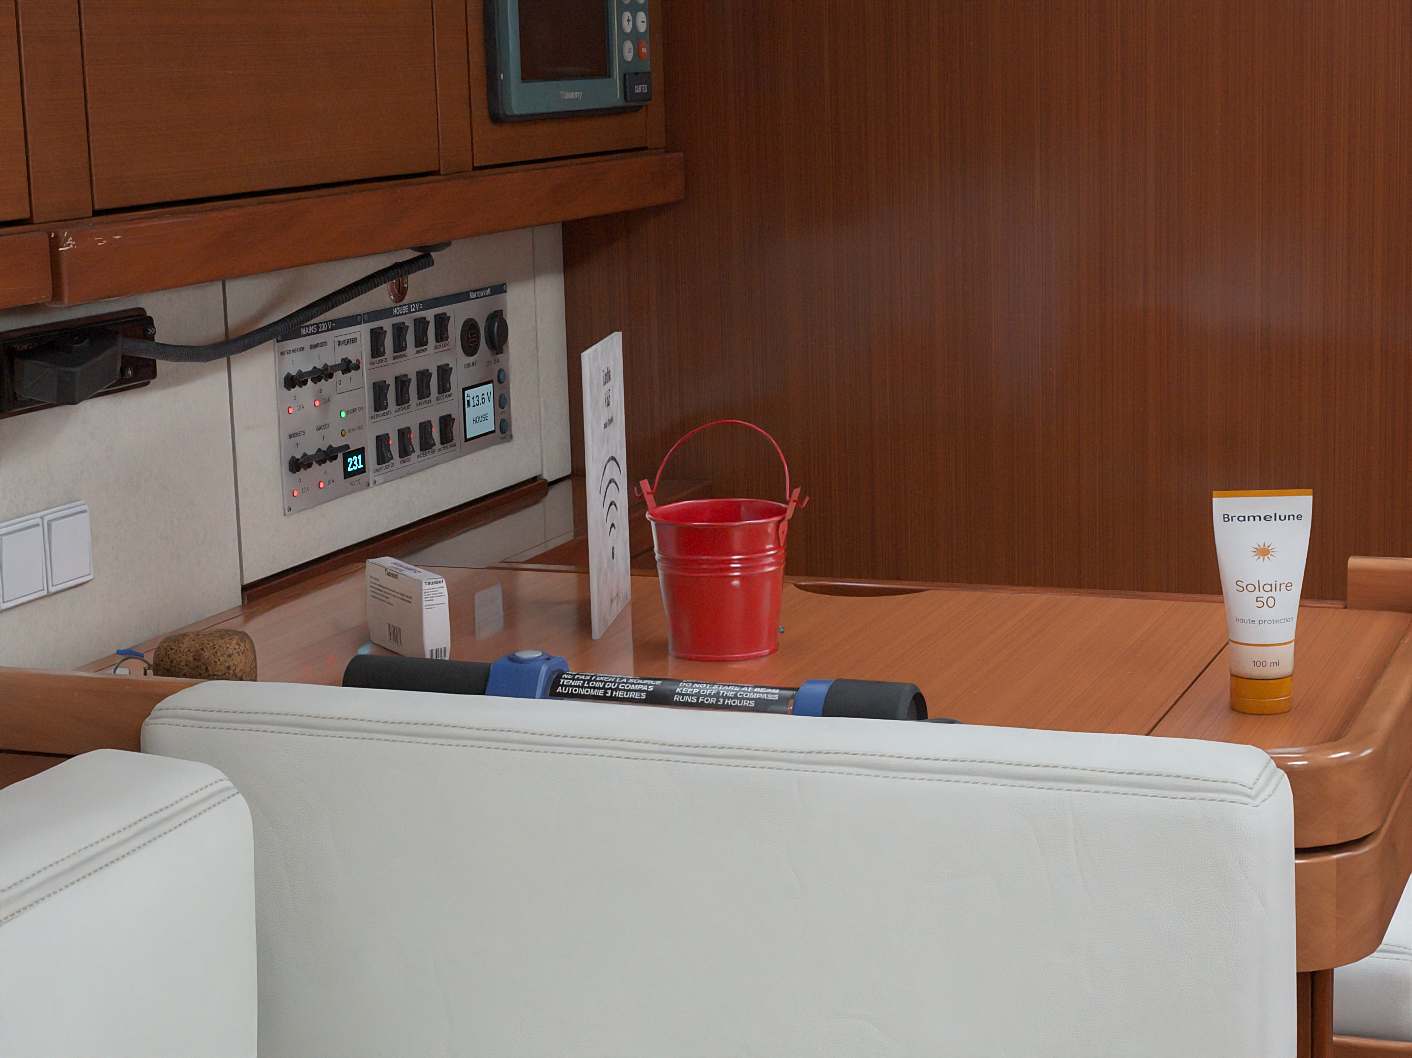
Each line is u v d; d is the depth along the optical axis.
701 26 2.599
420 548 2.361
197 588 2.083
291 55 1.961
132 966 1.385
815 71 2.565
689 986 1.509
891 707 1.573
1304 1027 1.763
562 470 2.710
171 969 1.420
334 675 1.886
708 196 2.627
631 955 1.519
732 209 2.620
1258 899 1.391
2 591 1.838
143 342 1.891
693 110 2.617
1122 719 1.699
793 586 2.146
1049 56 2.481
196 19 1.841
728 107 2.603
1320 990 1.752
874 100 2.549
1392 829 1.552
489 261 2.538
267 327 2.093
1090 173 2.487
